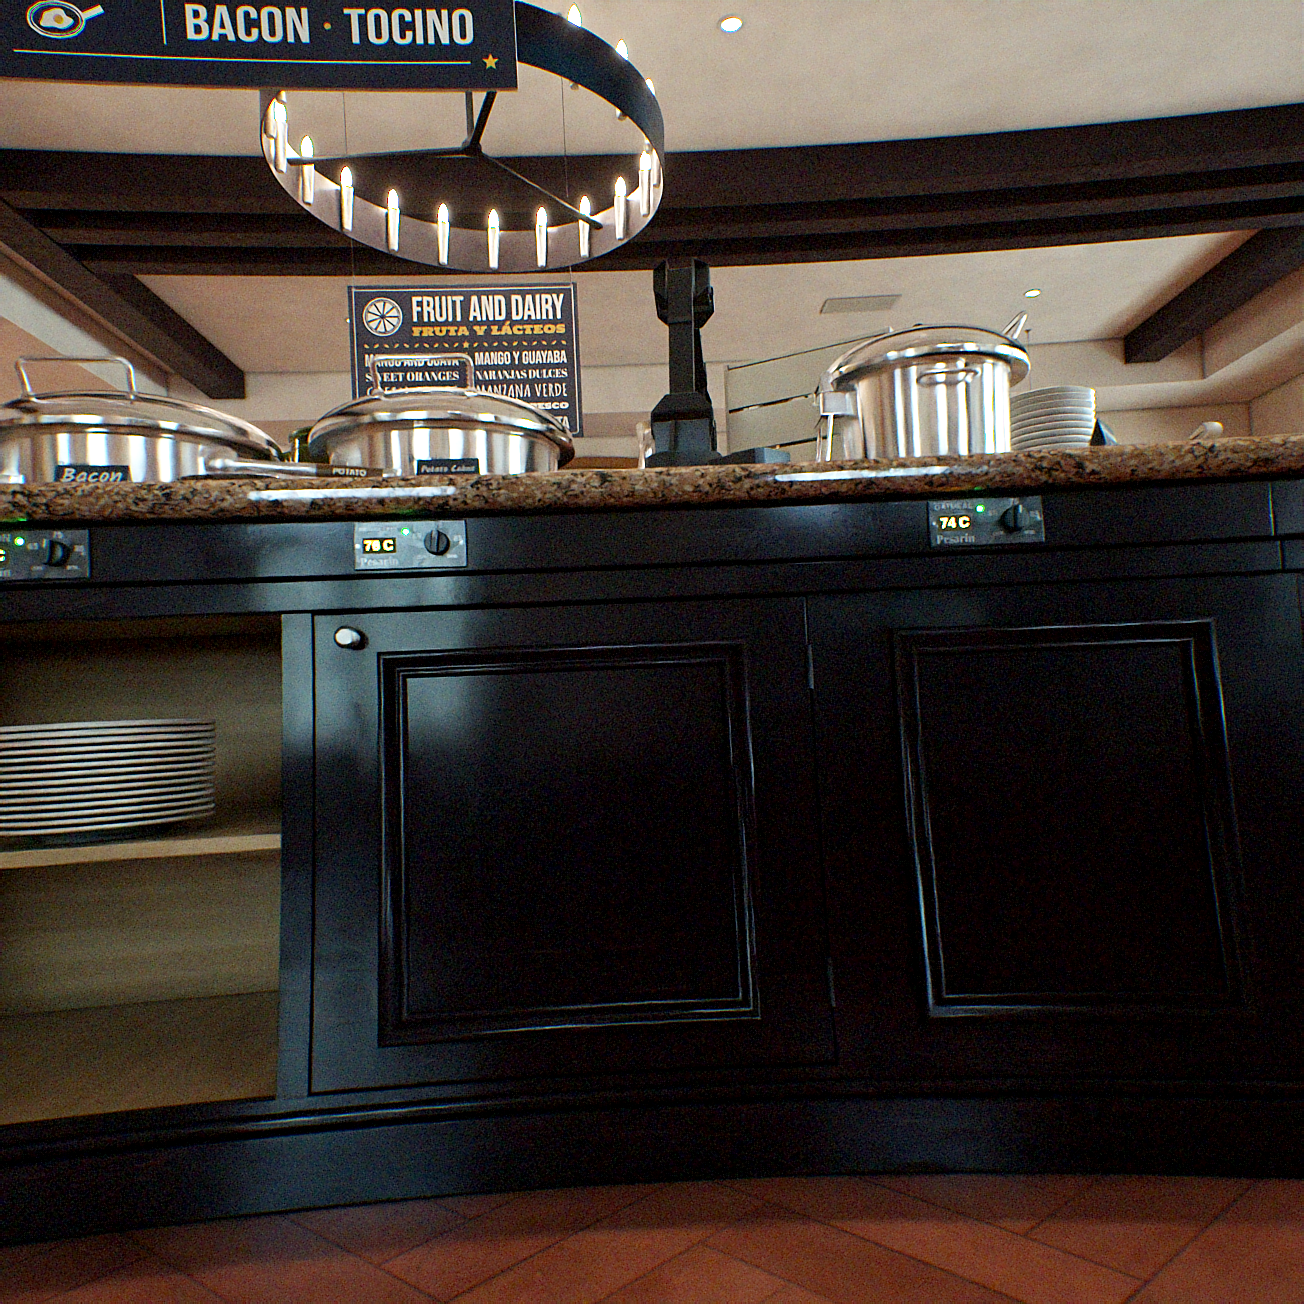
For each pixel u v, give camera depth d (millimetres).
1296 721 1495
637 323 9352
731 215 7116
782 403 2094
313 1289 1212
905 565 1494
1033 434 1924
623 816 1468
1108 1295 1147
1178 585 1509
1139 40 5990
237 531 1472
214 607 1475
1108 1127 1423
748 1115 1417
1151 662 1499
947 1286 1157
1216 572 1500
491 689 1481
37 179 6605
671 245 7549
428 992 1445
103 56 2194
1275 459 1456
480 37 2211
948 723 1488
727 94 6143
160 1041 1755
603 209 6837
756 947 1440
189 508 1432
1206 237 8436
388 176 6645
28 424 1595
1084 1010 1447
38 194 6624
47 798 1467
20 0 2200
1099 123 6731
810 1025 1448
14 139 6520
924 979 1441
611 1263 1217
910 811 1460
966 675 1494
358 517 1473
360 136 6435
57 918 2042
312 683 1480
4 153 6614
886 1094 1434
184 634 2054
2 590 1474
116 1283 1272
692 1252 1232
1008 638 1493
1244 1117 1427
